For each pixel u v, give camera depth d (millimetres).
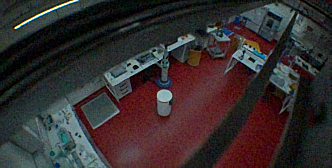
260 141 3553
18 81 191
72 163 1540
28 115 164
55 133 1940
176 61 5282
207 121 3806
